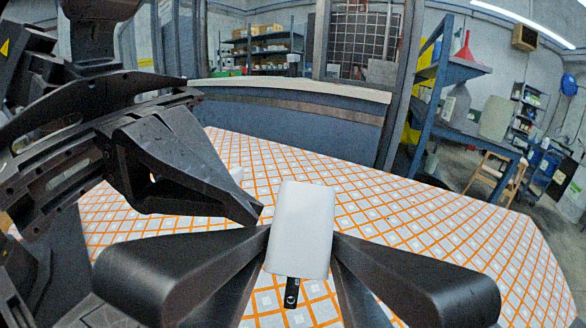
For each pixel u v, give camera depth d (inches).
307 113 35.94
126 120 2.49
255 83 35.62
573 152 47.51
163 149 2.43
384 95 24.96
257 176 20.84
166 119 2.80
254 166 22.83
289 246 2.70
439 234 13.39
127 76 2.79
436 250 11.88
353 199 18.00
